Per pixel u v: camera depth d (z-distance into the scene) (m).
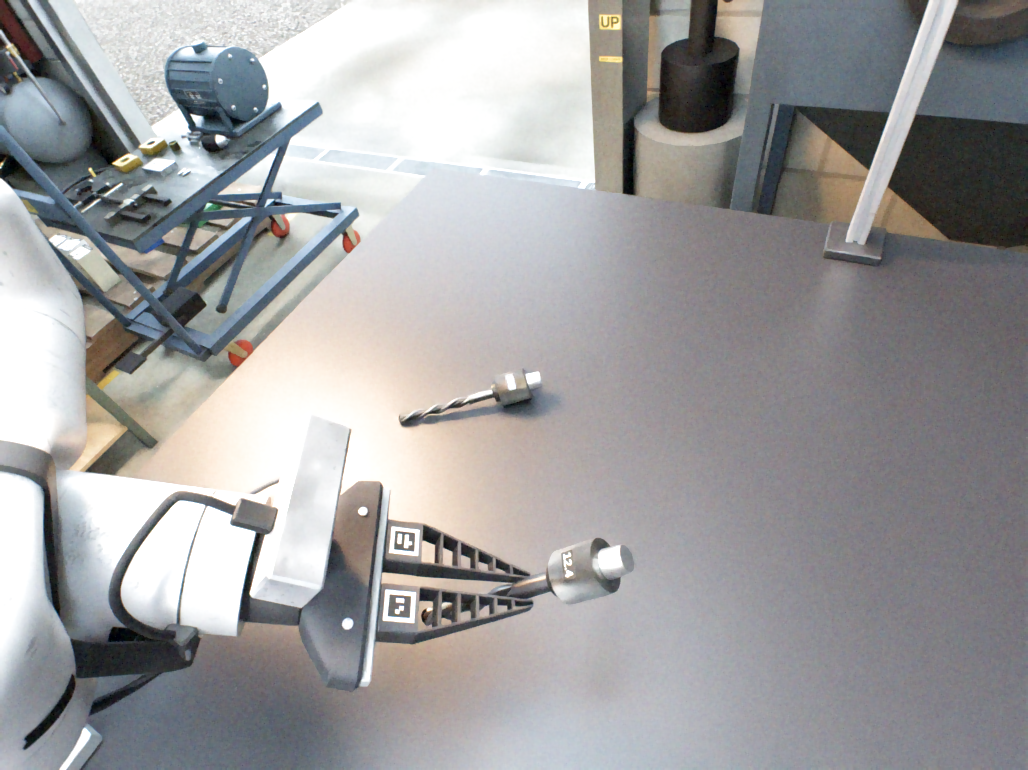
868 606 0.411
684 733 0.378
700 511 0.479
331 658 0.283
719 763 0.365
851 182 1.553
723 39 1.350
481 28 3.920
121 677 0.460
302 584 0.236
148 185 1.658
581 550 0.320
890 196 1.532
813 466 0.490
